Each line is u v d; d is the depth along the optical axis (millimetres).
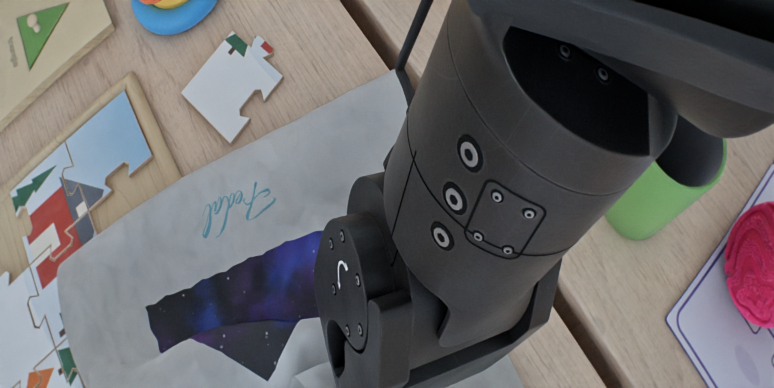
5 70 417
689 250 363
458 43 124
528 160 118
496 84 114
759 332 338
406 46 233
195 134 401
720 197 376
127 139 392
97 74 422
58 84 421
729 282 336
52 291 353
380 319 175
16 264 363
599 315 350
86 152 389
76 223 370
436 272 165
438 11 434
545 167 117
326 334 250
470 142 128
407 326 181
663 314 349
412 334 183
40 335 342
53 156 389
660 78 96
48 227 369
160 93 414
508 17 97
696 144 327
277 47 425
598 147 108
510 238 139
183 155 395
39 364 335
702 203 375
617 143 111
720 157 298
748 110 89
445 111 134
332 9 436
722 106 92
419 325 184
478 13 101
